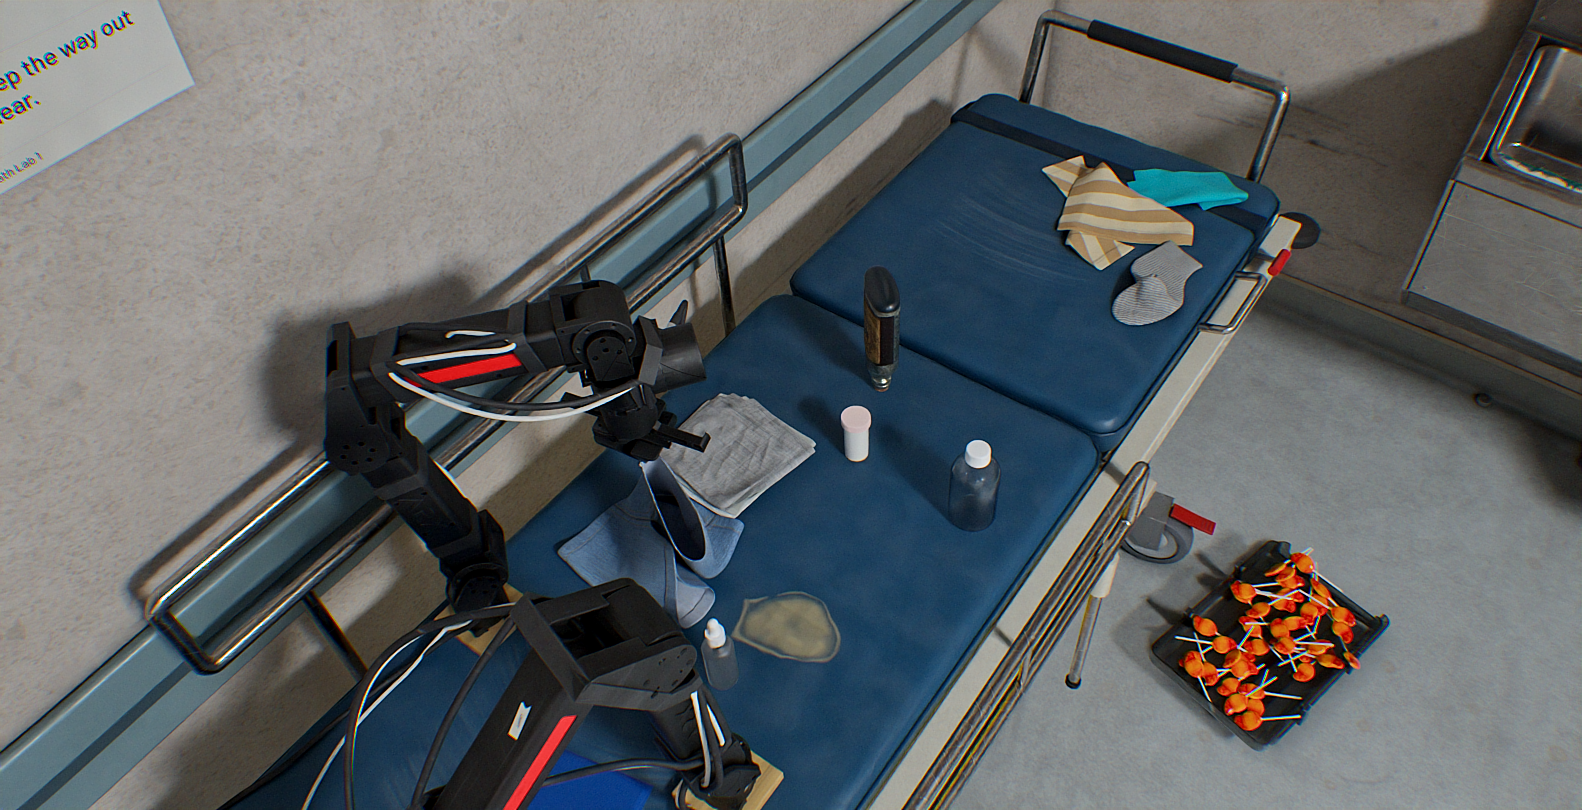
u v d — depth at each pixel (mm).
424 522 1185
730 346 1670
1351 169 2427
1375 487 2411
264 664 1416
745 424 1548
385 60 1190
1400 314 2579
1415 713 2067
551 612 870
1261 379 2626
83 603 1152
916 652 1324
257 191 1130
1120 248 1775
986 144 1973
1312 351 2679
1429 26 2134
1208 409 2572
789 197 1990
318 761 1260
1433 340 2565
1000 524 1440
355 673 1401
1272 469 2453
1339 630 2105
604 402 1069
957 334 1668
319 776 1242
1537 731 2028
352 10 1131
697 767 1076
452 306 1425
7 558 1057
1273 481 2432
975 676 1388
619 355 1073
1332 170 2455
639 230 1649
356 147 1207
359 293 1295
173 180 1048
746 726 1270
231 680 1379
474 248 1414
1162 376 1649
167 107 1012
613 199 1595
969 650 1345
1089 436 1568
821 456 1523
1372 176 2407
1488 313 1840
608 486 1502
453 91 1283
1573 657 2123
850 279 1757
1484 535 2319
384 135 1230
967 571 1395
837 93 1933
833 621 1355
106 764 1234
